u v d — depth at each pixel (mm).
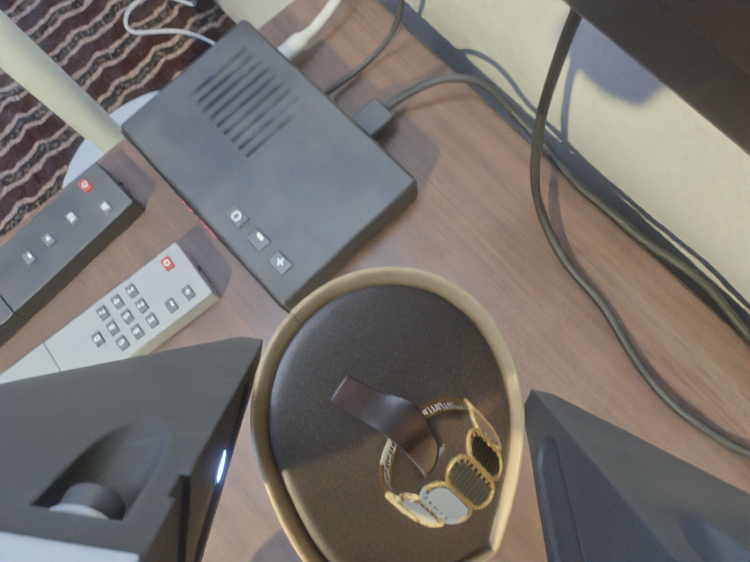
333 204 396
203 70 430
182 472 60
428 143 438
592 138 415
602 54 345
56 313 437
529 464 380
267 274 389
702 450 371
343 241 389
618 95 359
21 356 432
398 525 100
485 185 426
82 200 434
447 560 106
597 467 82
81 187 434
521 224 417
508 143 432
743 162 315
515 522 373
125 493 61
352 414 96
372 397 97
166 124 423
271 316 420
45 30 1133
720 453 370
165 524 53
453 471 82
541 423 104
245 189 405
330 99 416
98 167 439
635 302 396
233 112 419
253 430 92
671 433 375
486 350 106
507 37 412
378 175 398
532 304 403
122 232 446
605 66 350
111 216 428
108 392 75
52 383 74
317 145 407
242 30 435
